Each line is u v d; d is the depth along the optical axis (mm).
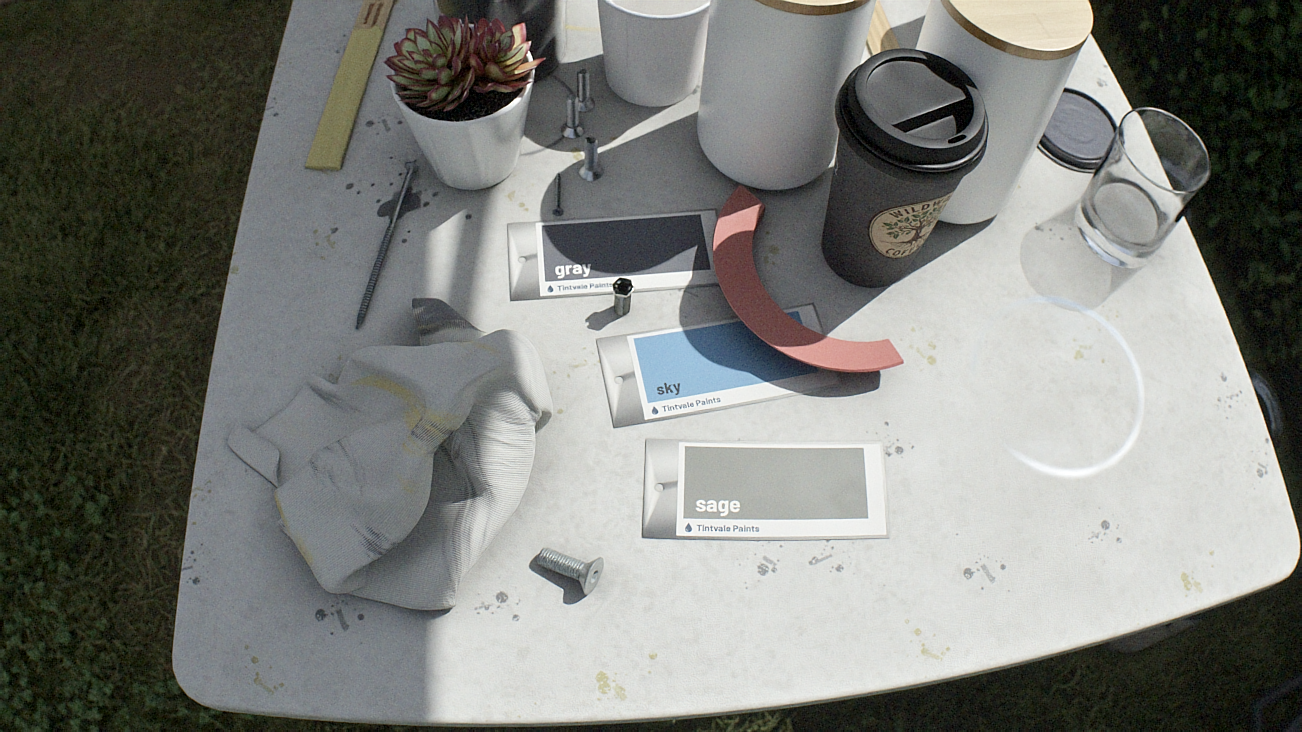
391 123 735
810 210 667
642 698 457
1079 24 520
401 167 706
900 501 522
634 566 508
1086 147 687
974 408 558
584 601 496
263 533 524
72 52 1942
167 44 1932
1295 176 1214
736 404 572
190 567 507
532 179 694
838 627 475
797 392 574
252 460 553
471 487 515
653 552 513
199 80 1856
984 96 547
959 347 588
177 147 1737
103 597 1145
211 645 476
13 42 1985
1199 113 1522
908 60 547
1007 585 479
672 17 651
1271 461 503
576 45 785
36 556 1205
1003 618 466
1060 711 982
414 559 497
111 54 1928
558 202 674
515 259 648
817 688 453
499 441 513
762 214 657
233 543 519
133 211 1596
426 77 619
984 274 624
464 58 621
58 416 1365
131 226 1591
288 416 572
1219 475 503
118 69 1894
